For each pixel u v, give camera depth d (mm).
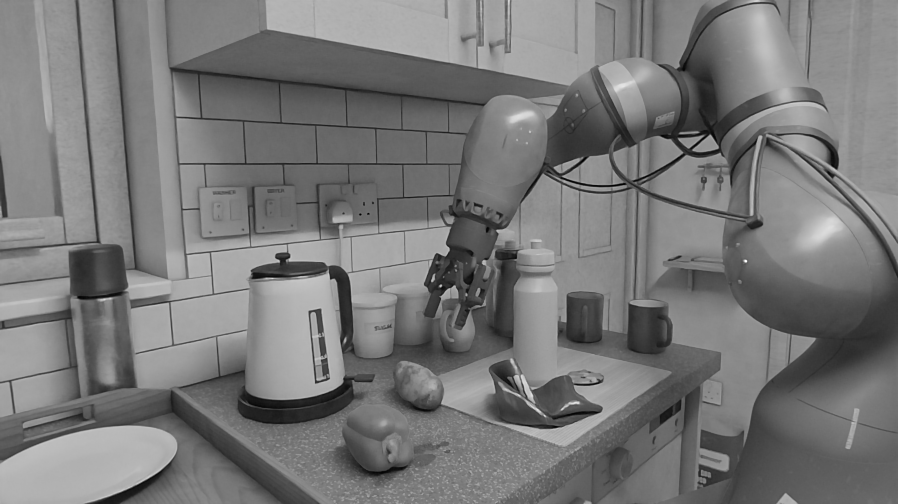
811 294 581
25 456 683
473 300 841
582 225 1938
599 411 837
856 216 583
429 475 680
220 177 994
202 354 998
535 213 1746
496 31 1010
